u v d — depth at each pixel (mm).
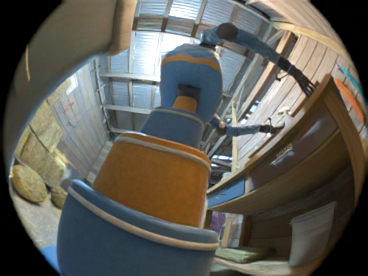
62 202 789
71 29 75
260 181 546
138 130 4708
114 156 252
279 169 443
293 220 336
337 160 236
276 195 566
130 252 116
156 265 110
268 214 886
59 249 65
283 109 623
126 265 100
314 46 508
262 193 564
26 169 296
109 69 2622
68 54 106
